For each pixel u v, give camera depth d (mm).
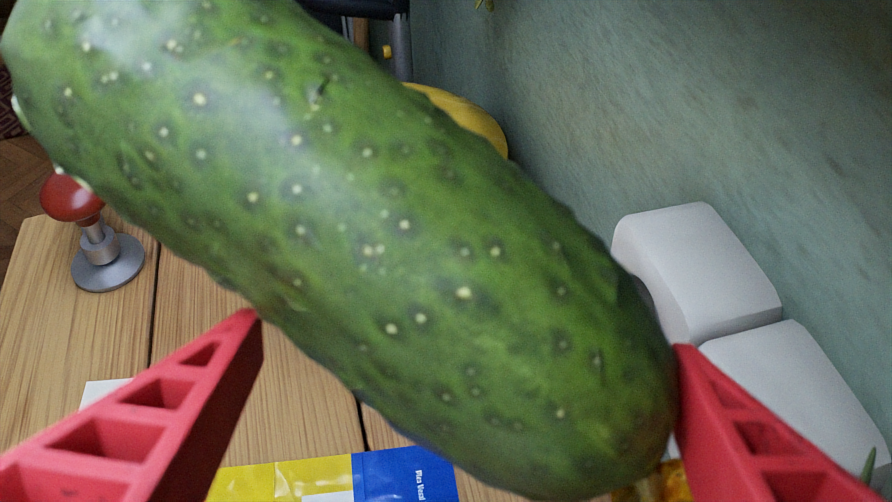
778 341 221
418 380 103
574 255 107
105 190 111
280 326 114
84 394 497
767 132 227
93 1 98
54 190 514
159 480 83
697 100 269
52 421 479
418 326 98
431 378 102
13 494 81
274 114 98
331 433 471
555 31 409
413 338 99
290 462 454
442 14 718
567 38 392
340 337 106
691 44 264
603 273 110
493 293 98
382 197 97
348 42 118
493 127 530
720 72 248
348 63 107
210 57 98
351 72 105
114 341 537
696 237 260
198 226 106
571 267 104
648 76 306
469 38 623
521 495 117
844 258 199
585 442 101
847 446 190
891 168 173
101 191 113
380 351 103
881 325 187
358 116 101
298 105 98
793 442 99
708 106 262
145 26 98
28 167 2239
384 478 444
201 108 97
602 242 120
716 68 251
